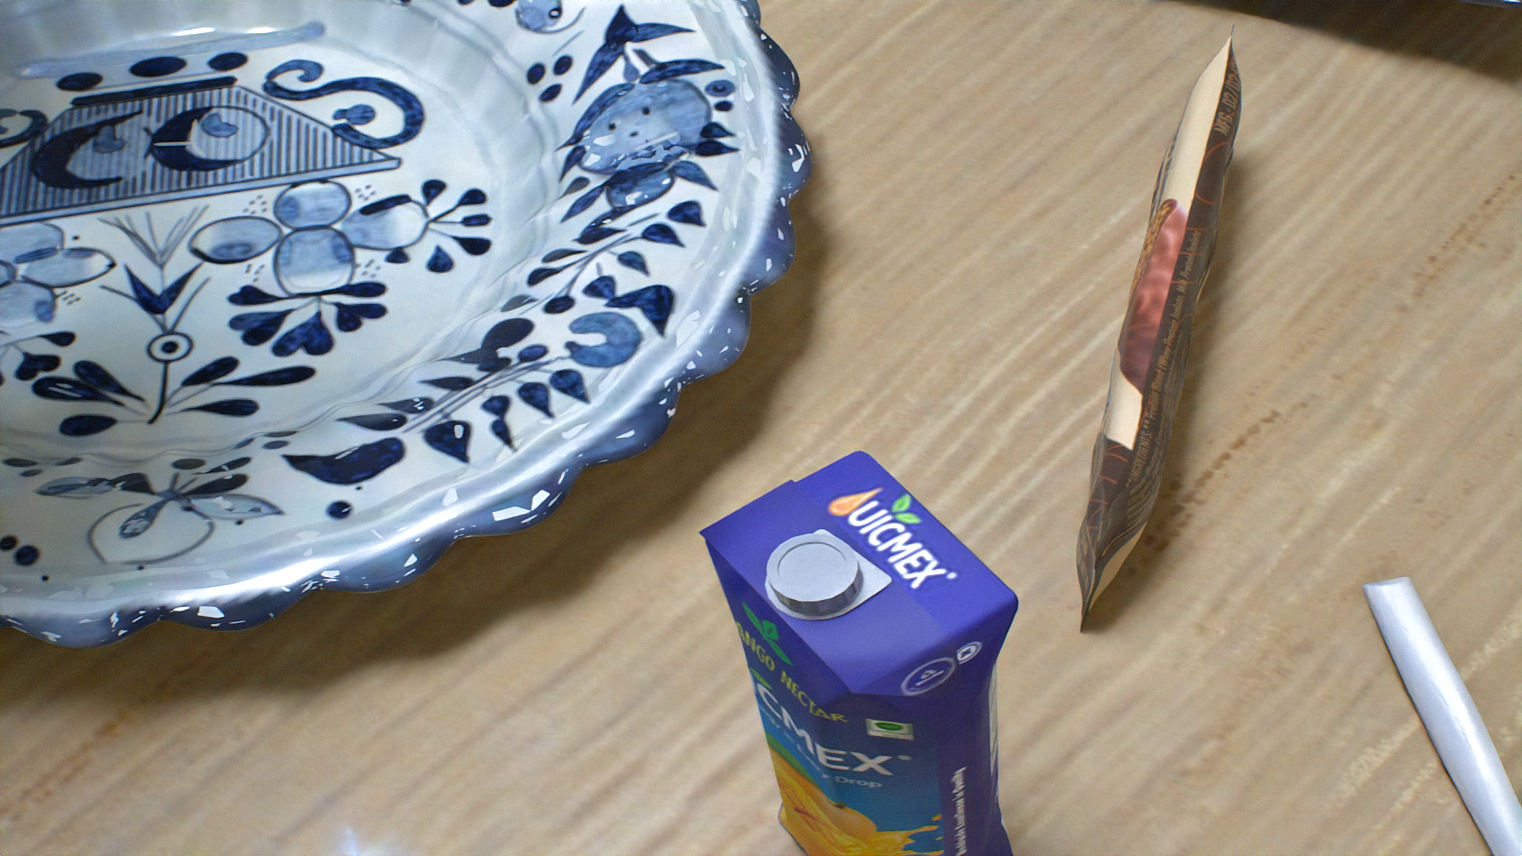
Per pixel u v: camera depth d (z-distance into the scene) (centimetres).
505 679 58.3
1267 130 69.1
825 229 67.2
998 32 72.0
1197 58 71.1
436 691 58.2
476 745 57.2
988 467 61.9
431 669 58.5
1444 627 58.4
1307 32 71.7
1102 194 67.7
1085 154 68.7
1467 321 64.5
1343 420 62.5
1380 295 65.1
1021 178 68.2
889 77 70.9
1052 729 57.0
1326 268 65.8
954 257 66.4
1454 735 54.7
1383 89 70.1
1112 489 54.1
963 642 40.9
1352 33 71.6
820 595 40.5
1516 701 57.0
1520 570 59.4
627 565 60.3
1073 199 67.6
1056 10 72.5
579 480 62.0
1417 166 68.1
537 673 58.4
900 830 47.7
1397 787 55.7
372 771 56.8
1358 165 68.2
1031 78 70.7
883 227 67.2
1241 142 68.9
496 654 58.8
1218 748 56.5
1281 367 63.7
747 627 43.3
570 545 60.7
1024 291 65.5
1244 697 57.4
